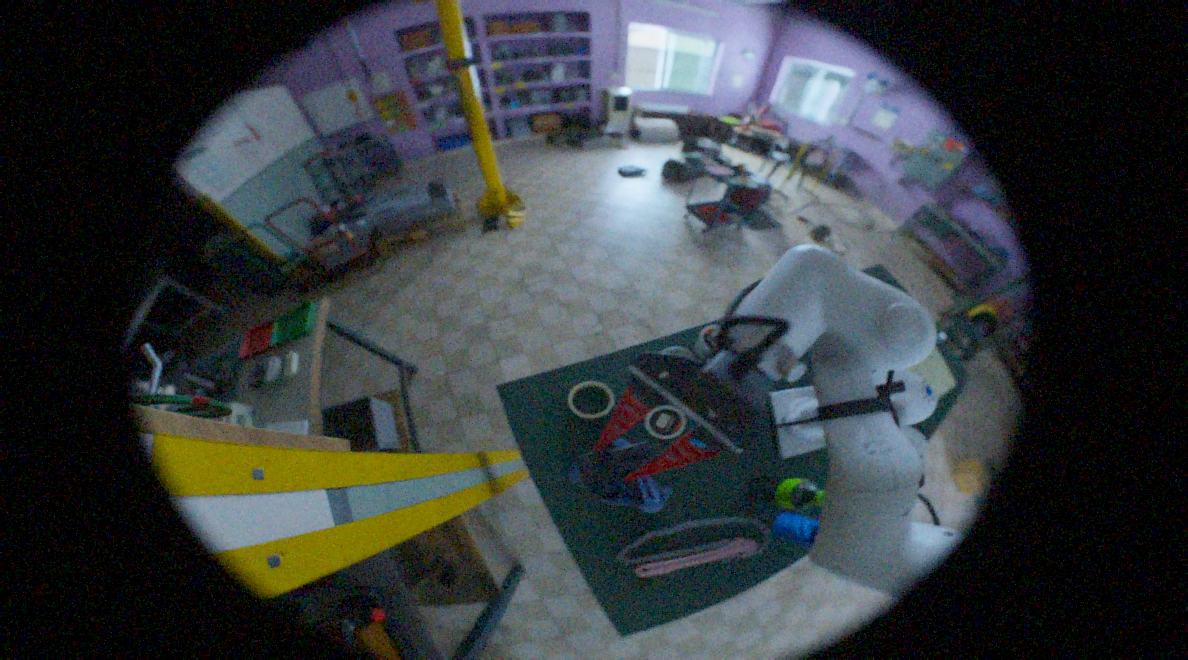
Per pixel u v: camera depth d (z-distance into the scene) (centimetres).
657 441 51.9
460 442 123.1
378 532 16.6
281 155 145.4
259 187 125.9
